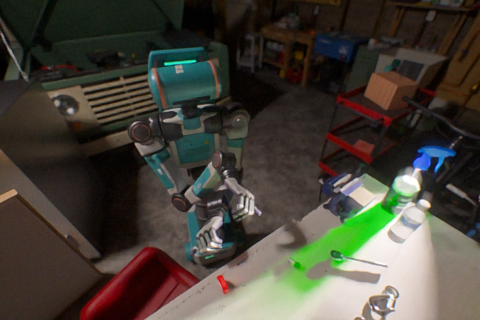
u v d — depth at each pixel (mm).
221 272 738
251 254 785
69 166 1527
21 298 1180
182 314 647
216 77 745
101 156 2616
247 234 1841
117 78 1882
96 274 1527
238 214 698
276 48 4409
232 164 799
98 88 1793
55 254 1235
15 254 1075
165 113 868
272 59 4596
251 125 3132
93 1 2056
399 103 1682
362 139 2000
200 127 909
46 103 1441
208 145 987
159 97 701
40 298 1267
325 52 3457
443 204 2073
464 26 2627
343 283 710
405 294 686
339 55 3290
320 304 666
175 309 656
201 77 729
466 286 705
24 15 1885
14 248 1061
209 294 687
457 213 1997
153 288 1104
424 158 748
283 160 2556
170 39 2660
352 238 830
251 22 4158
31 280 1186
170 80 697
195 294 687
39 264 1186
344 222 870
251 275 730
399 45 3086
